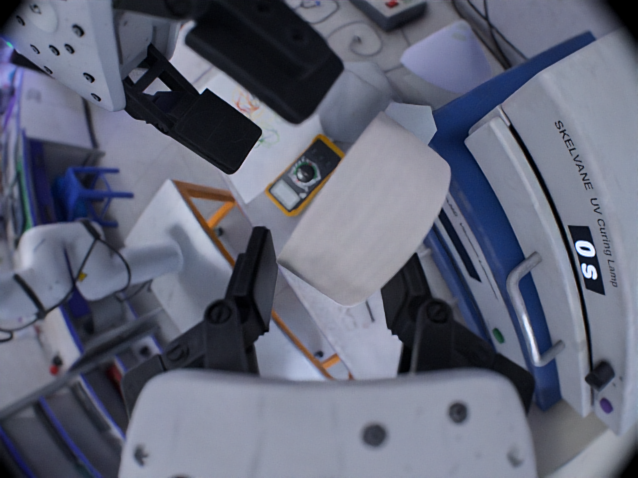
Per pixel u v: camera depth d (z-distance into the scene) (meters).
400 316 0.087
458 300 0.315
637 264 0.059
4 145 0.802
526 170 0.107
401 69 0.362
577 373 0.112
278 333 0.621
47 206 0.832
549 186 0.101
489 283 0.196
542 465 0.119
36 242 0.263
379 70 0.360
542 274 0.131
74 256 0.351
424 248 0.394
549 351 0.131
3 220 0.808
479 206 0.165
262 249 0.096
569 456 0.103
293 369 0.627
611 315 0.077
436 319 0.072
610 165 0.060
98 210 1.534
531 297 0.163
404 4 0.303
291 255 0.093
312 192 0.390
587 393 0.105
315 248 0.086
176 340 0.073
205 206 1.334
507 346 0.218
